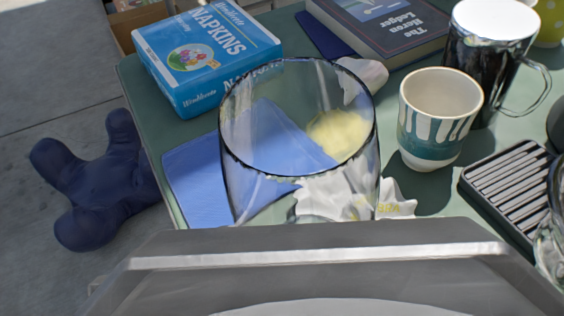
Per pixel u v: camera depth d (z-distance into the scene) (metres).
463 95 0.435
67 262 1.224
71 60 1.918
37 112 1.685
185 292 0.083
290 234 0.109
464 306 0.072
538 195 0.439
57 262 1.226
